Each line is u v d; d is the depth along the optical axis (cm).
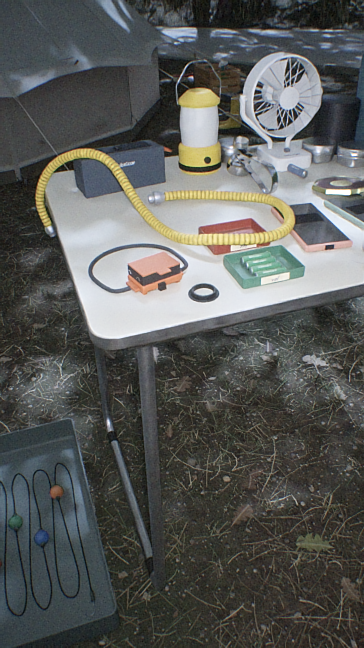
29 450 136.3
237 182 98.1
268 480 127.6
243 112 99.9
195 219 84.9
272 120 103.7
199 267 71.9
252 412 146.7
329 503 121.3
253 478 127.3
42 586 106.2
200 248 76.5
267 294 65.8
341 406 146.1
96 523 110.7
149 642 97.6
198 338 174.7
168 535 116.2
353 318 182.5
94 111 331.9
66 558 111.2
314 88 102.4
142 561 110.9
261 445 136.4
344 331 176.5
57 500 121.5
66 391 155.9
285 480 127.4
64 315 189.0
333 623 99.4
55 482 126.0
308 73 101.9
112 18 350.6
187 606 103.1
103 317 62.6
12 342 176.6
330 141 105.6
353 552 111.4
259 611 101.8
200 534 116.1
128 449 136.9
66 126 317.9
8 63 276.5
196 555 112.1
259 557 111.1
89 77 318.9
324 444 136.3
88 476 130.0
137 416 145.2
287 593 104.5
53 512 120.5
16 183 301.6
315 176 99.7
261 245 76.1
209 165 100.8
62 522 118.5
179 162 103.0
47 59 291.5
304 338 173.9
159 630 99.4
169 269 65.6
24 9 299.0
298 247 75.9
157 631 99.3
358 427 140.8
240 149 98.3
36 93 293.3
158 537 90.9
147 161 95.0
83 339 176.9
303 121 104.9
